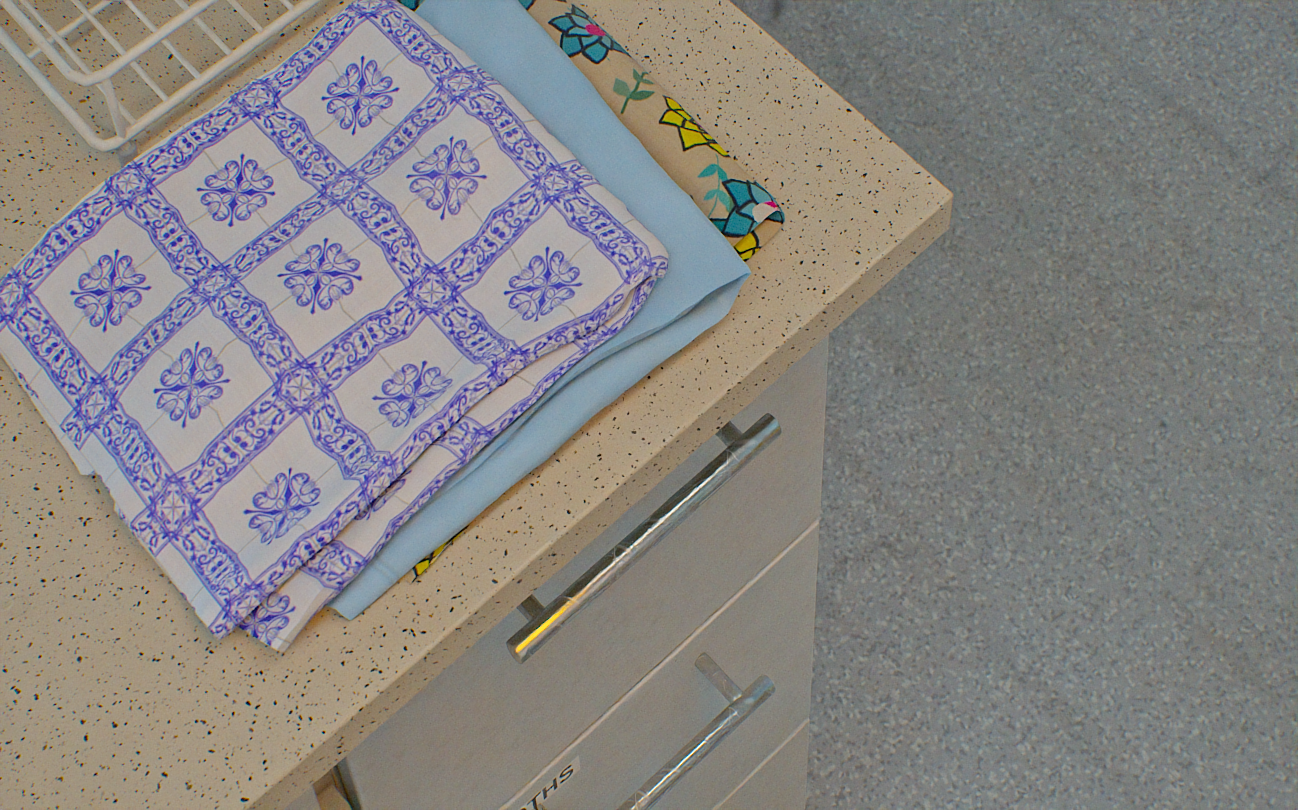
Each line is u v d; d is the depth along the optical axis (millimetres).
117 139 1080
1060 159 2246
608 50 1100
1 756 931
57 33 1122
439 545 968
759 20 2356
